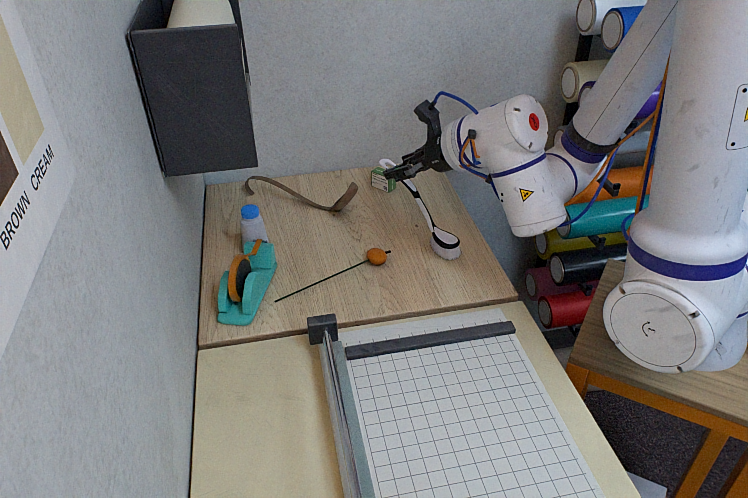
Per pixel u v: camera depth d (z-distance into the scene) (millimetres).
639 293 855
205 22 945
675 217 792
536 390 975
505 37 1510
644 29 865
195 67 898
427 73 1525
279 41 1401
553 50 1559
